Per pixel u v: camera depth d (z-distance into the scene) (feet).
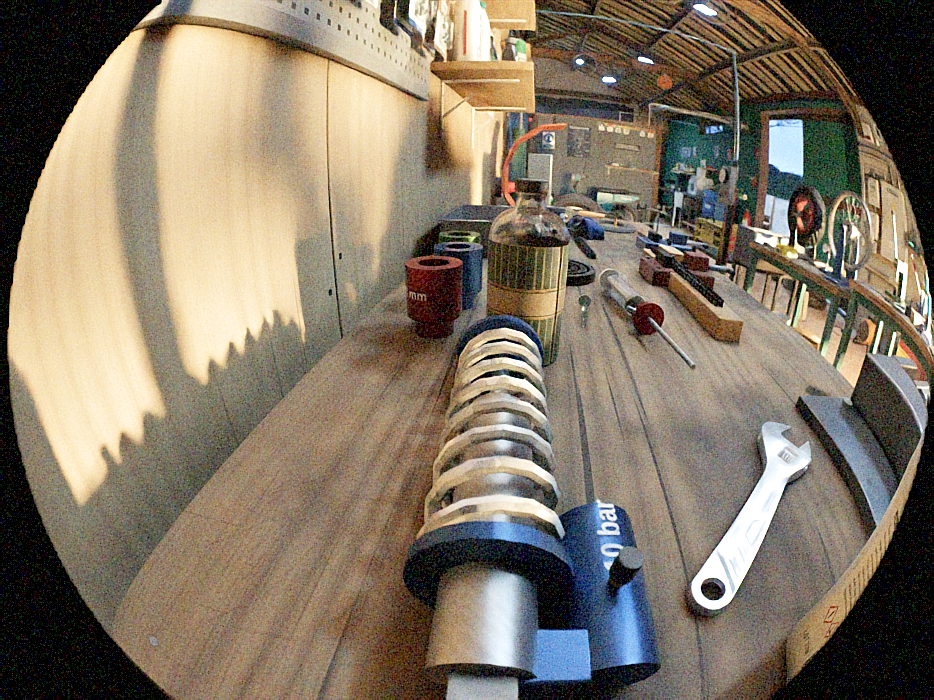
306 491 0.758
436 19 1.705
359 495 0.762
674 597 0.527
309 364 1.405
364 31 1.263
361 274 1.806
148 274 0.643
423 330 1.444
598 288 2.055
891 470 0.567
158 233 0.652
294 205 1.186
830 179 11.410
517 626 0.369
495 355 1.045
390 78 1.641
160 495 0.679
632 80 27.284
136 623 0.353
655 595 0.538
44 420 0.348
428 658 0.353
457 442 0.630
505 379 0.764
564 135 21.141
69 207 0.374
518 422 0.726
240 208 0.923
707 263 2.132
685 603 0.511
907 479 0.183
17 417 0.235
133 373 0.620
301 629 0.476
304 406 1.038
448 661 0.329
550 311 1.173
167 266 0.698
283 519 0.683
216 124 0.746
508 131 9.069
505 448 0.645
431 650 0.360
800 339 1.527
